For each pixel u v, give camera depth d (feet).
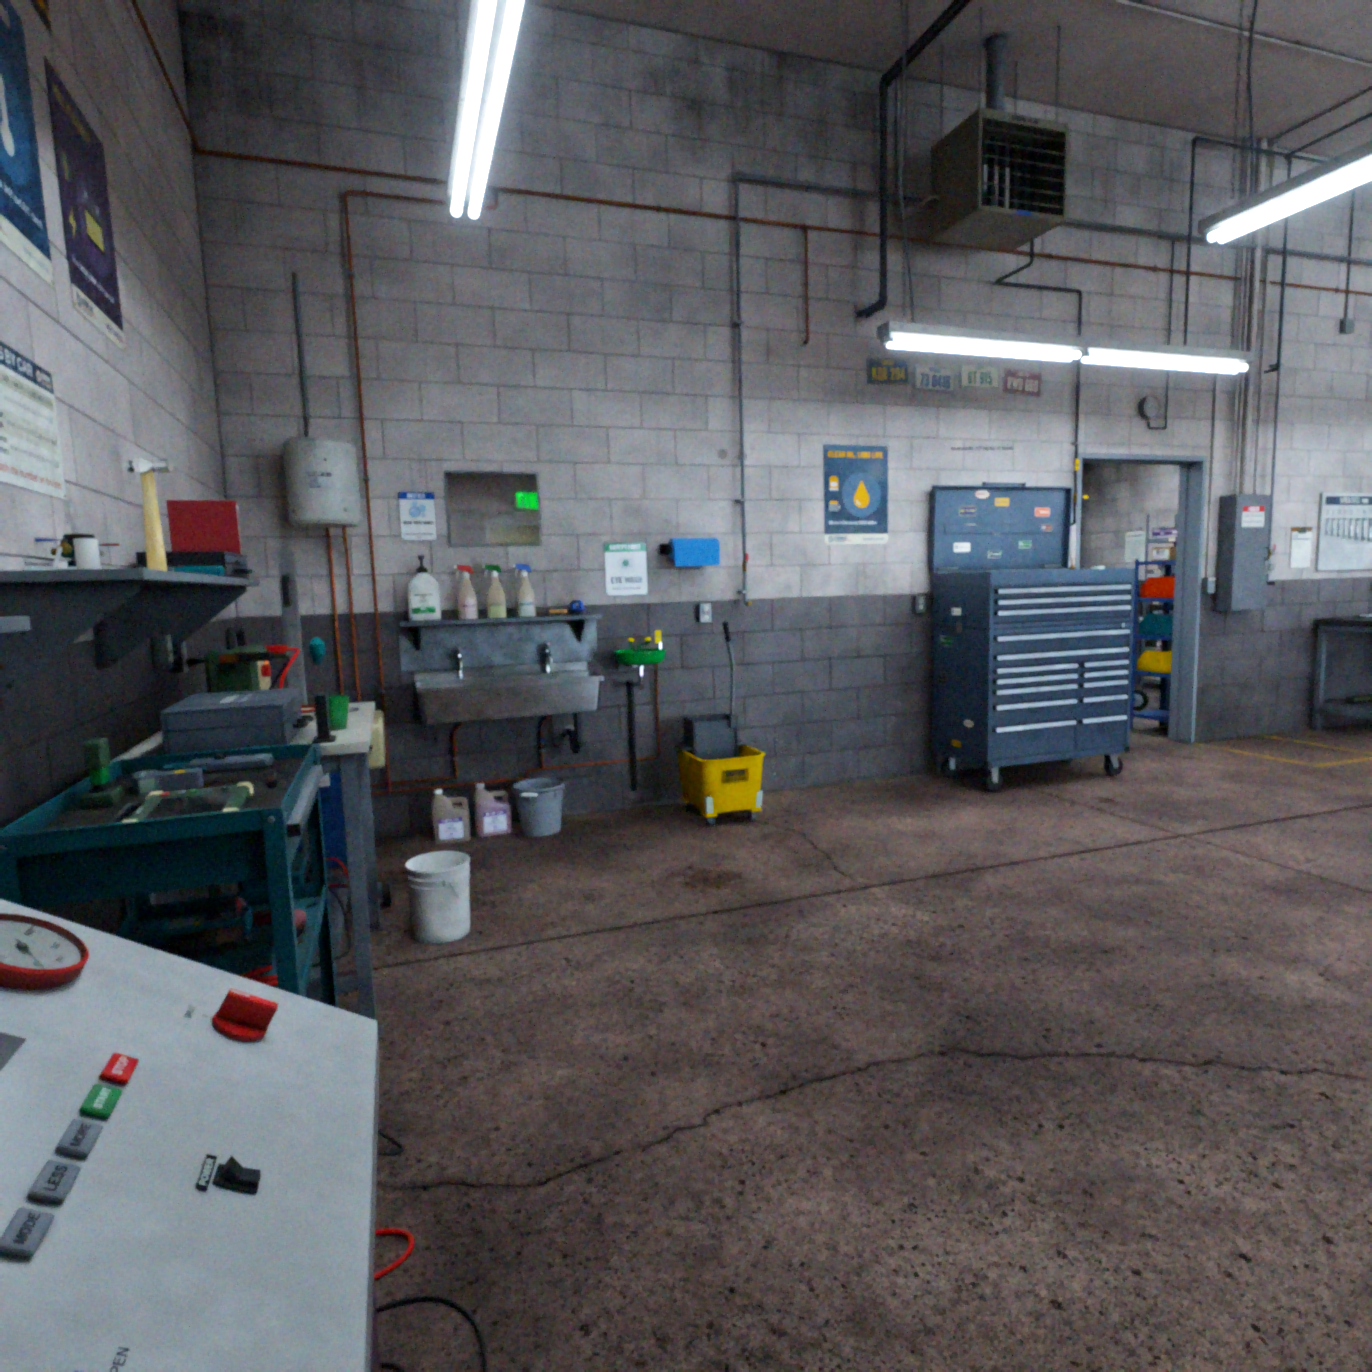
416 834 15.228
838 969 9.459
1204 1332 4.844
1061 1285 5.186
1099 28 15.572
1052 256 18.287
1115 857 12.913
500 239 14.680
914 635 18.295
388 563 14.627
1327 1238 5.496
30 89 6.739
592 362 15.417
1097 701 17.500
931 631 18.428
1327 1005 8.397
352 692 14.656
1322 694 22.306
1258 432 20.719
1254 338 20.277
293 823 5.486
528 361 15.046
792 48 15.865
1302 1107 6.827
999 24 15.366
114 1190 1.618
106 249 8.382
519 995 9.072
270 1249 1.663
